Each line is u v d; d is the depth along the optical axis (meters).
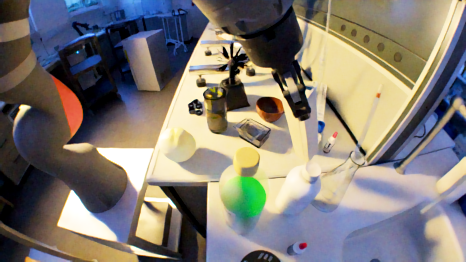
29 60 0.178
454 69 0.219
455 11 0.138
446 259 0.245
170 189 0.495
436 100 0.294
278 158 0.512
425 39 0.239
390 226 0.488
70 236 0.907
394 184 0.427
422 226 0.392
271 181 0.455
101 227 0.453
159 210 0.974
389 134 0.399
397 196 0.395
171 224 1.003
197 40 4.524
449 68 0.219
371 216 0.362
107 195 0.494
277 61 0.176
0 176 0.867
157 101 2.263
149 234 0.857
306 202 0.303
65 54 1.422
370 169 0.475
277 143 0.557
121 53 3.410
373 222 0.354
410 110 0.318
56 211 1.021
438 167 0.455
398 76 0.348
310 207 0.398
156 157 0.499
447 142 0.561
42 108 0.252
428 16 0.211
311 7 0.765
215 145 0.545
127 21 2.106
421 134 0.603
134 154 0.698
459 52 0.185
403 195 0.394
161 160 0.495
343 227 0.351
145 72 2.224
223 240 0.342
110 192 0.505
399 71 0.341
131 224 0.483
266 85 0.833
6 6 0.083
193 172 0.470
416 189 0.402
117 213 0.500
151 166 0.474
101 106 2.199
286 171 0.475
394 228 0.482
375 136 0.460
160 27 3.810
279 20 0.147
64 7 1.918
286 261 0.308
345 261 0.431
